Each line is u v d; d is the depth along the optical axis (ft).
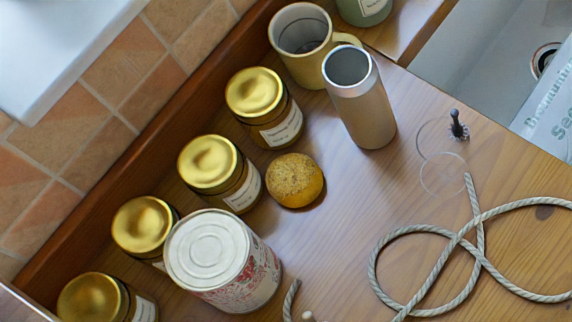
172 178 3.330
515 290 3.145
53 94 2.561
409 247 3.233
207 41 3.199
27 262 2.976
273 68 3.499
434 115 3.425
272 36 3.216
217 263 2.821
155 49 2.958
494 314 3.143
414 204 3.293
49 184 2.858
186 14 3.005
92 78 2.760
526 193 3.309
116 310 2.821
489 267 3.152
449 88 4.315
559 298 3.135
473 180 3.328
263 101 3.091
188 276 2.805
